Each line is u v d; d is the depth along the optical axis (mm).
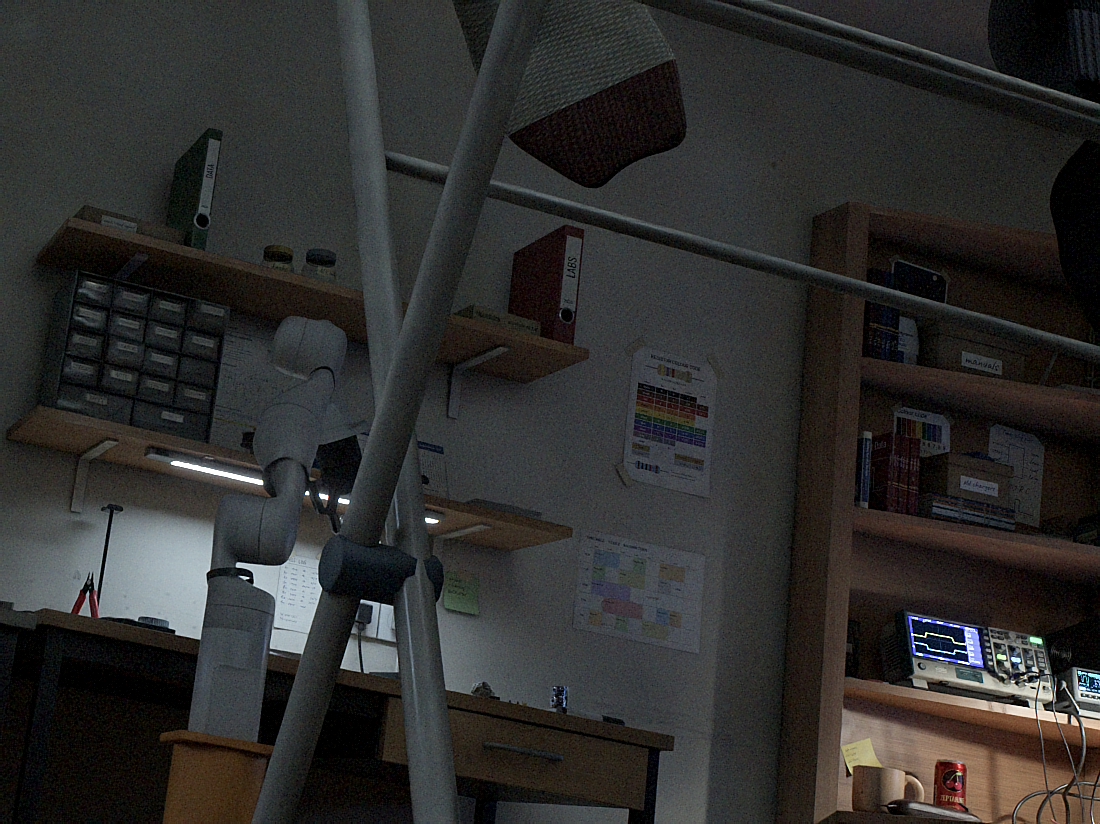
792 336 3498
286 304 3093
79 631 2411
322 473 2743
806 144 3598
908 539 3417
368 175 576
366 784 3083
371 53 618
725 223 3508
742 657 3329
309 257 3068
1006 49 877
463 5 809
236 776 2012
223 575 2087
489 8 809
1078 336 3661
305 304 3075
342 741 2639
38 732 2383
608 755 2587
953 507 3325
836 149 3615
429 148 3363
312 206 3274
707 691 3295
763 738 3307
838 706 3220
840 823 3175
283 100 3301
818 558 3315
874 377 3435
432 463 3132
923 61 750
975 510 3332
